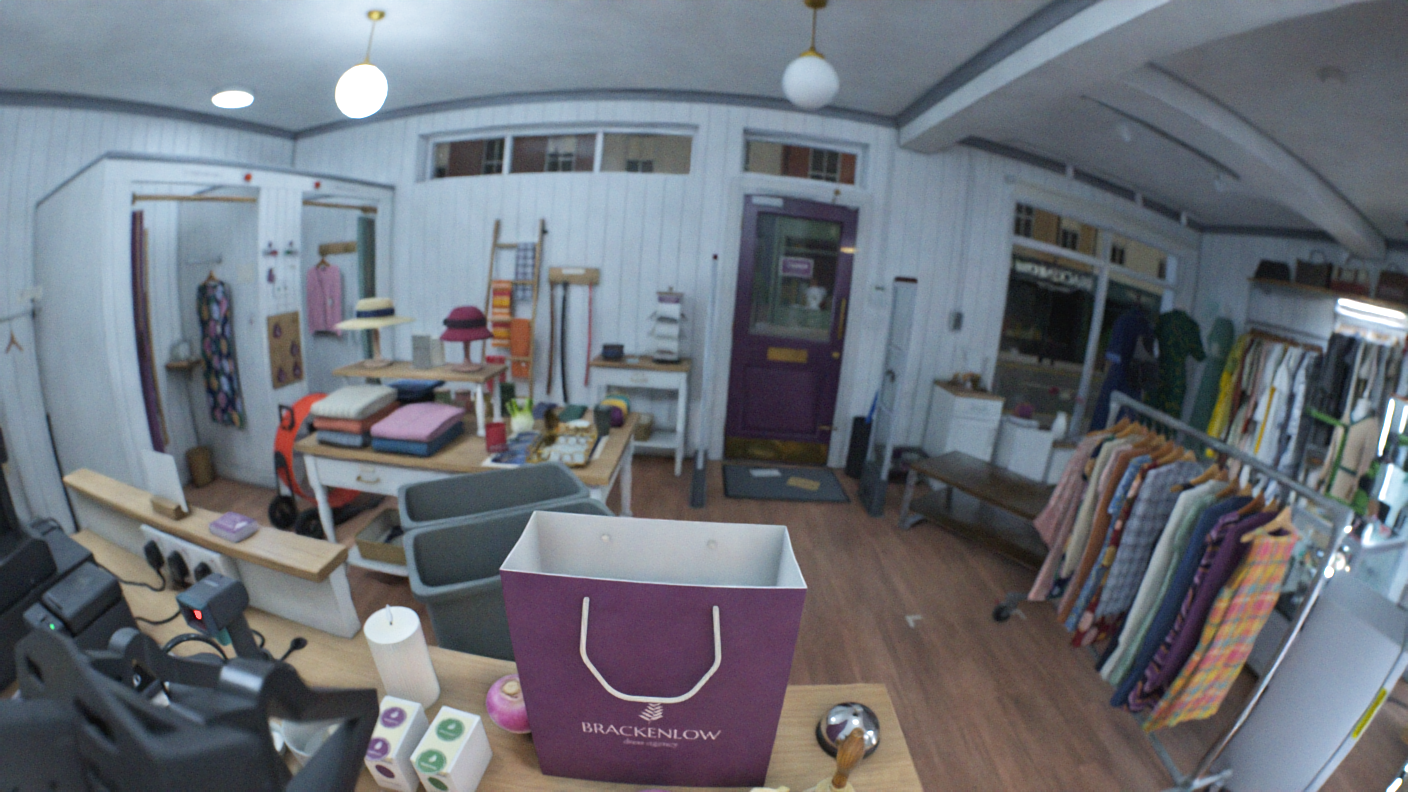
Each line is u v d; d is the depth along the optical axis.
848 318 3.723
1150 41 1.022
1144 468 1.413
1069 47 1.313
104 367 1.092
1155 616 1.230
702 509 3.198
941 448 3.683
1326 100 0.788
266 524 2.240
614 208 3.443
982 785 1.297
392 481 1.681
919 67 2.269
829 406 3.935
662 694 0.440
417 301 3.586
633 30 2.165
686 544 0.513
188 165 1.324
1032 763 1.353
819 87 1.791
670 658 0.426
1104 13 1.067
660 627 0.414
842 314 3.658
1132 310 3.252
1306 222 1.999
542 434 1.874
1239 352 2.725
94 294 0.989
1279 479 0.889
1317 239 2.030
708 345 2.908
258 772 0.053
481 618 0.917
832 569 2.627
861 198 3.434
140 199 1.135
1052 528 1.887
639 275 3.603
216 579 0.413
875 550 2.842
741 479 3.696
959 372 3.613
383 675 0.496
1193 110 1.415
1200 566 1.052
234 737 0.053
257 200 1.924
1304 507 1.417
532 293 3.521
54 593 0.268
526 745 0.515
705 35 2.221
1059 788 1.224
